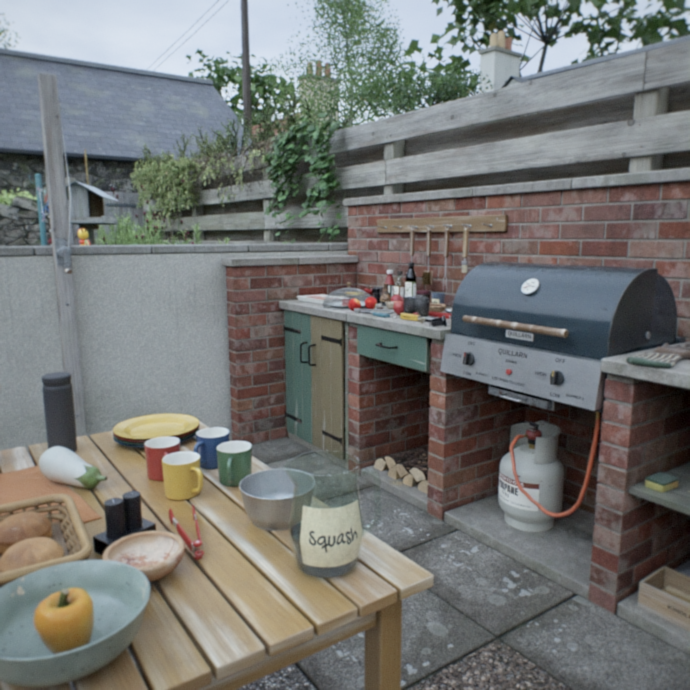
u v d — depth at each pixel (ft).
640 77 8.190
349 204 13.193
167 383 11.778
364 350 10.174
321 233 14.769
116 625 2.801
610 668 6.037
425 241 11.440
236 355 11.996
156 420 5.742
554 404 7.359
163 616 2.943
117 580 2.949
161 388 11.724
